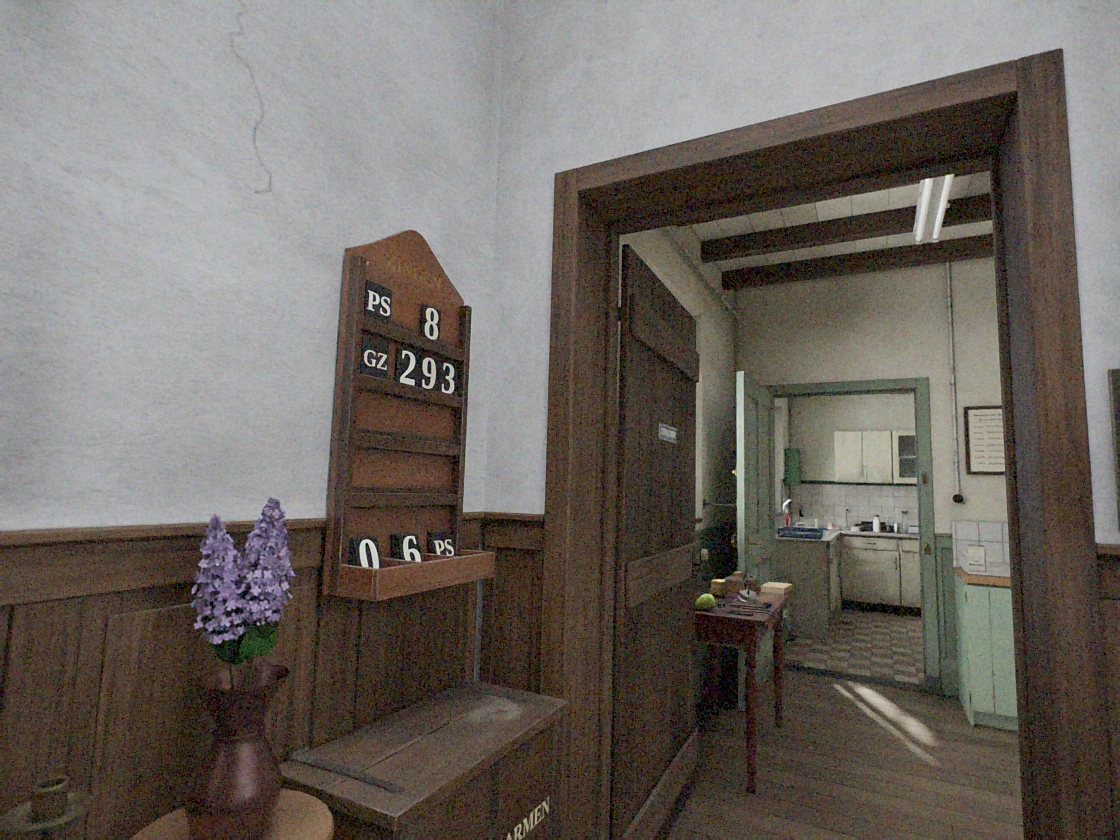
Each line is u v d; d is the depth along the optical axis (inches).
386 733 49.05
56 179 32.92
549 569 62.80
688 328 108.29
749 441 155.49
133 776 36.03
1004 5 49.43
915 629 236.69
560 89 69.22
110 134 35.33
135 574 36.22
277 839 33.29
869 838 91.66
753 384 160.54
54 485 32.50
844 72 54.76
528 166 70.17
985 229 147.61
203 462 39.74
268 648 34.32
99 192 34.75
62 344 32.98
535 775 52.93
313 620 48.19
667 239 132.64
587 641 65.76
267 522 33.55
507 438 67.52
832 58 55.39
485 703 56.39
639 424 81.86
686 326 106.96
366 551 49.14
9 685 30.87
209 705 32.56
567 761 60.89
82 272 33.90
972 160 56.92
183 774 38.60
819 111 54.97
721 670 167.88
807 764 116.15
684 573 98.82
